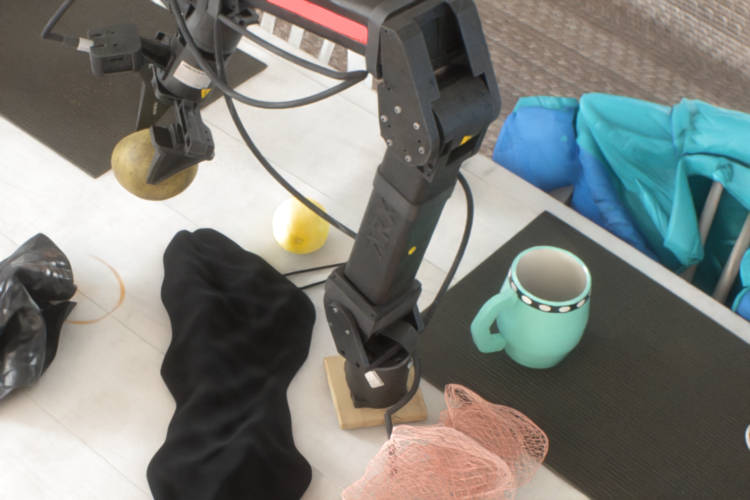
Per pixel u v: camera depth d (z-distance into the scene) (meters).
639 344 1.438
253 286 1.429
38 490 1.322
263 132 1.654
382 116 1.086
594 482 1.324
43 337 1.385
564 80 2.924
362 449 1.353
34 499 1.315
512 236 1.543
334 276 1.288
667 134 1.512
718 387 1.401
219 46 1.235
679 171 1.490
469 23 1.059
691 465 1.336
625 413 1.379
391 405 1.371
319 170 1.611
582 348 1.434
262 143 1.641
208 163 1.618
